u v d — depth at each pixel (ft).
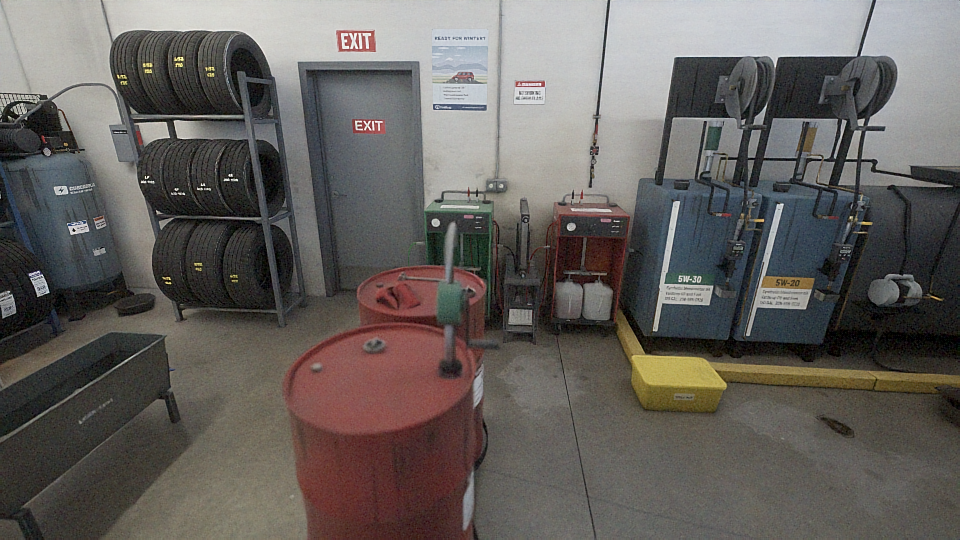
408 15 10.730
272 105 10.978
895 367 10.066
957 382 8.973
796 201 8.964
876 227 9.068
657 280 9.828
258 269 12.712
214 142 10.489
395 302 5.714
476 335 6.028
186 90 9.528
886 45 10.046
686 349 10.769
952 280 9.280
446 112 11.443
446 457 3.877
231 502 6.452
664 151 9.751
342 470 3.571
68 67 11.935
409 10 10.690
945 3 9.674
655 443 7.677
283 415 8.311
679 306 9.996
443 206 10.851
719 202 9.111
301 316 12.348
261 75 10.824
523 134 11.459
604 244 11.289
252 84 11.187
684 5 10.134
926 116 10.471
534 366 9.991
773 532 6.053
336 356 4.558
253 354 10.394
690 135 11.097
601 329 11.738
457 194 12.178
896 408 8.650
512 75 10.988
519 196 12.039
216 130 12.170
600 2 10.265
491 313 12.627
